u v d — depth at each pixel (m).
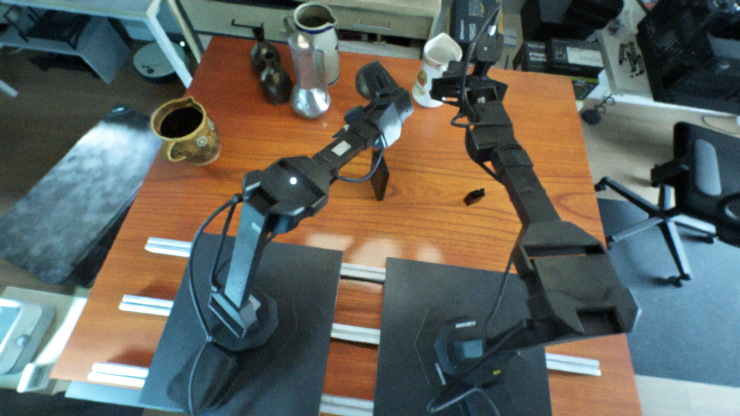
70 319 0.967
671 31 1.168
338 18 1.280
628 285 1.606
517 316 0.740
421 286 0.762
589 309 0.323
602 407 0.699
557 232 0.377
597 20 1.310
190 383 0.602
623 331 0.314
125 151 1.453
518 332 0.367
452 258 0.831
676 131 1.448
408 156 0.961
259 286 0.742
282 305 0.726
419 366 0.689
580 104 1.377
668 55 1.162
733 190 1.292
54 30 1.820
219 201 0.879
